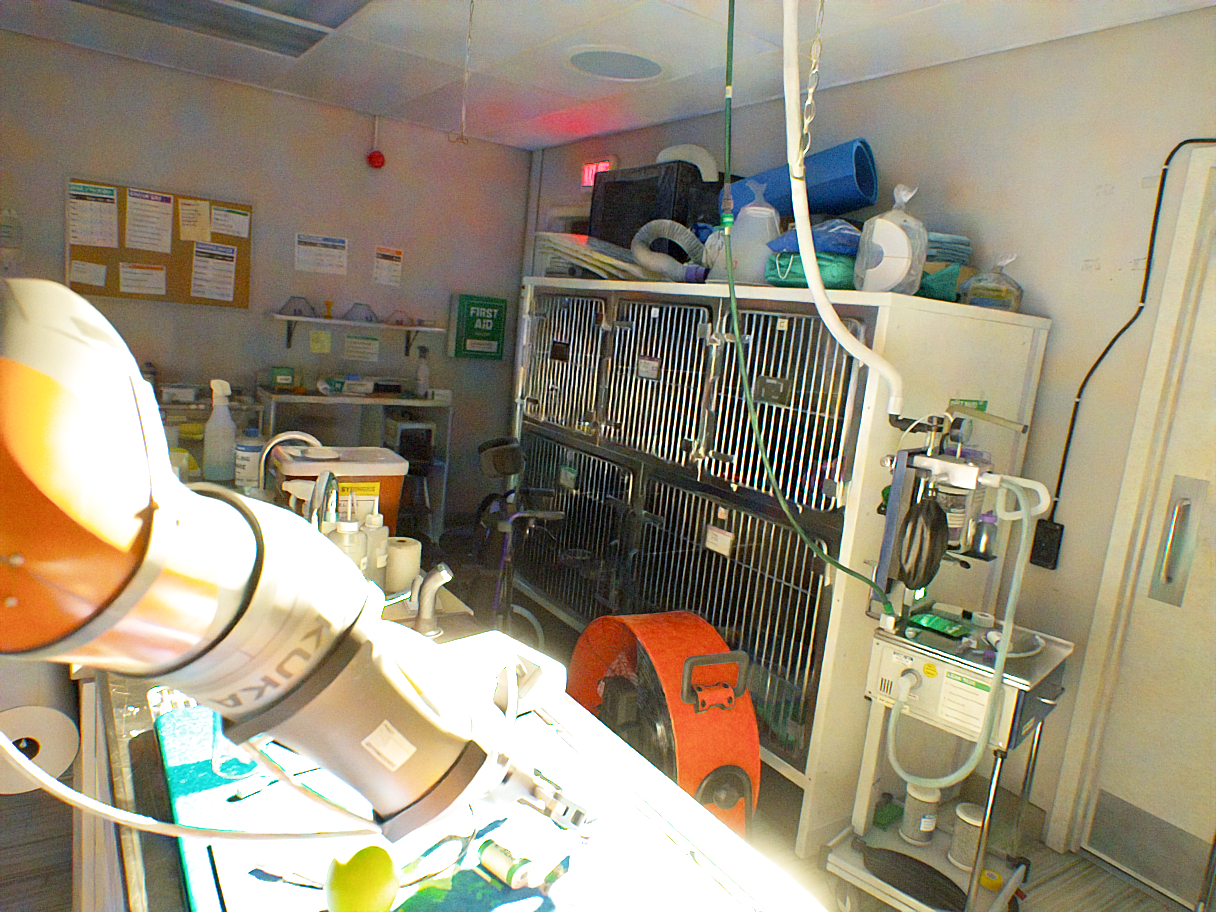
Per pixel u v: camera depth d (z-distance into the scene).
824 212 3.138
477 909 0.791
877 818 2.395
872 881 2.133
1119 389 2.489
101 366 0.429
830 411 3.143
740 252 2.744
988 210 2.831
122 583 0.403
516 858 0.835
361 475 1.761
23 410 0.373
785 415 3.013
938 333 2.332
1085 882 2.490
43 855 2.135
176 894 0.815
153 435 0.442
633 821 0.964
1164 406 2.413
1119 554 2.479
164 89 4.262
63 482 0.374
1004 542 2.745
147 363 4.344
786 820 2.588
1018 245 2.745
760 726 2.713
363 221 4.941
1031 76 2.707
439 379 5.402
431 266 5.225
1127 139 2.469
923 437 2.387
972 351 2.438
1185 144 2.343
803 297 2.433
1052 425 2.654
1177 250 2.350
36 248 4.095
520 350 3.888
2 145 3.946
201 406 4.201
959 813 2.248
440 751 0.628
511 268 5.532
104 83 4.118
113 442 0.408
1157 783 2.475
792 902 0.899
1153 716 2.483
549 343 3.894
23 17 3.670
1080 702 2.573
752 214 2.763
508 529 2.849
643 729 2.132
